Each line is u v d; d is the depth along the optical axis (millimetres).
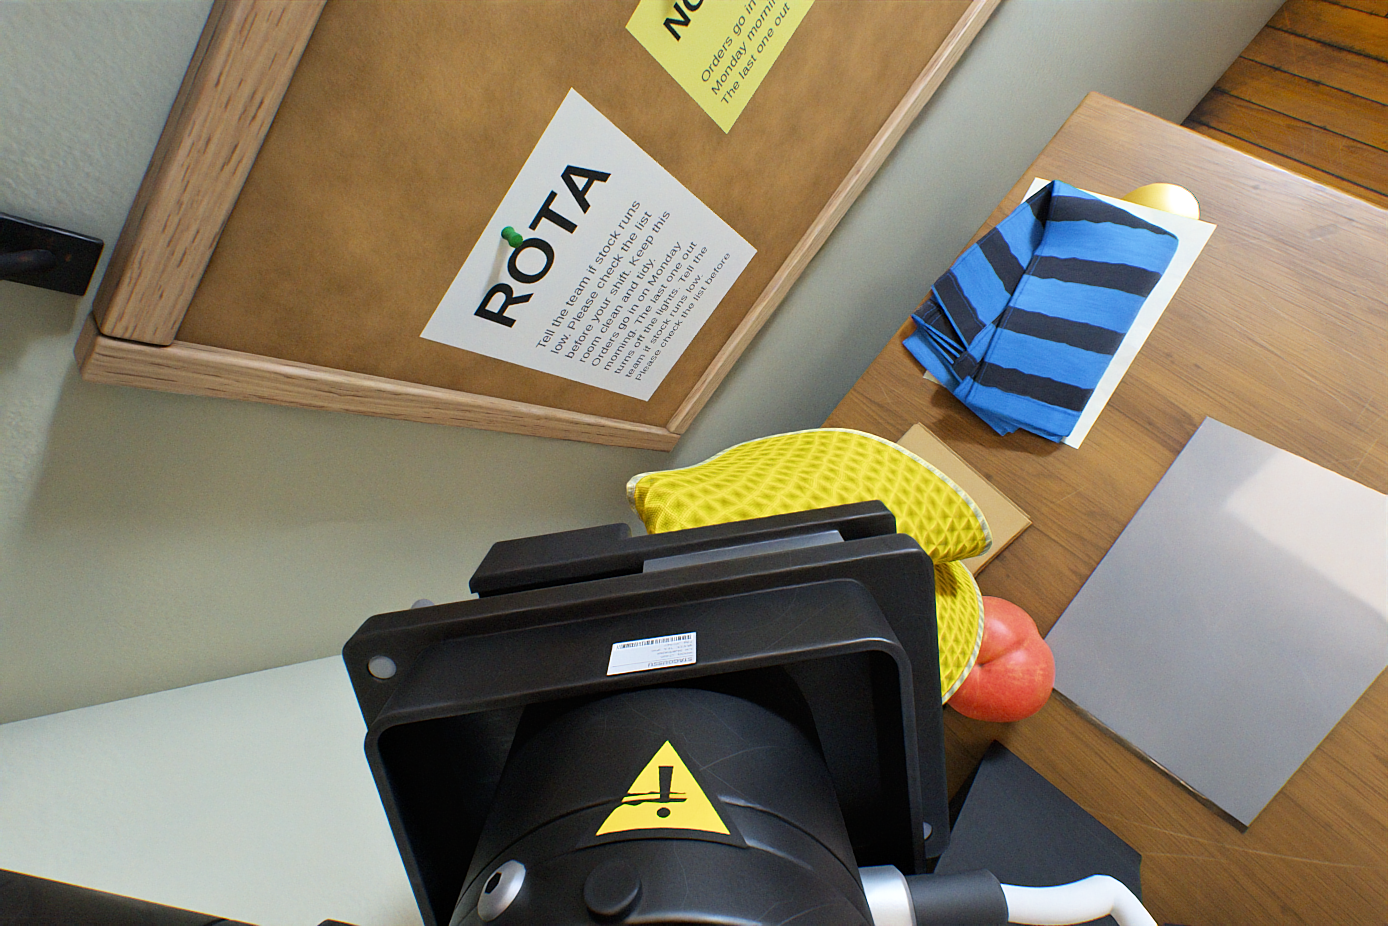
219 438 310
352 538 413
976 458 494
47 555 292
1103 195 469
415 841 101
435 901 104
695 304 470
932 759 121
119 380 244
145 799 342
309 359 299
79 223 225
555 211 336
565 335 400
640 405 509
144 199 222
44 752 333
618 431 498
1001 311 478
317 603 431
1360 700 372
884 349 542
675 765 79
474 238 315
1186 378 431
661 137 351
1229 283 425
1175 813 410
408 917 371
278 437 331
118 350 238
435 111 265
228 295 258
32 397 249
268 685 432
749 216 447
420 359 340
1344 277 396
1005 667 404
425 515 446
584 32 285
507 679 97
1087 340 442
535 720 100
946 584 314
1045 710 453
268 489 347
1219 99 1051
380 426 370
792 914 65
